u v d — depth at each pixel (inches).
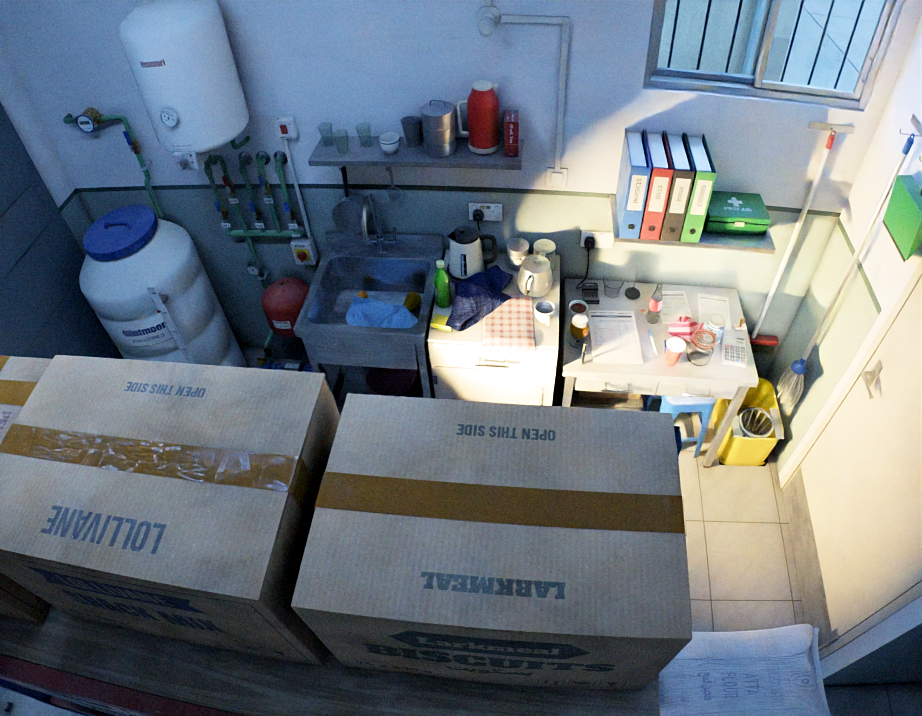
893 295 79.92
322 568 26.06
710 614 101.31
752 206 92.53
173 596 25.80
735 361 100.02
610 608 24.56
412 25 82.16
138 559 25.36
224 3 80.96
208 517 26.79
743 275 109.89
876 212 80.99
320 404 31.57
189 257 105.67
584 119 90.71
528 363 100.32
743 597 102.85
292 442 29.42
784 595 102.43
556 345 96.96
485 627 24.24
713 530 111.79
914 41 72.74
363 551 26.55
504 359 99.85
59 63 88.96
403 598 25.12
